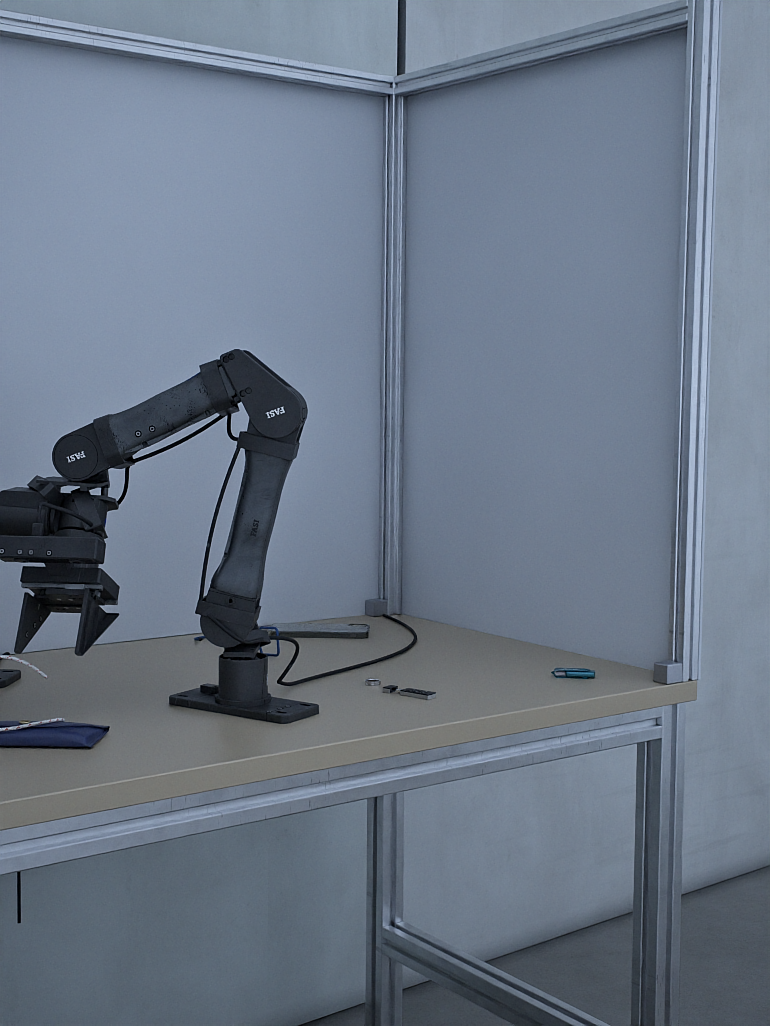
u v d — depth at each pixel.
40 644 2.165
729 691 3.401
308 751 1.615
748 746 3.465
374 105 2.453
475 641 2.280
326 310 2.427
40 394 2.134
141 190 2.206
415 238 2.457
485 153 2.305
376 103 2.455
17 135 2.083
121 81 2.172
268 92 2.326
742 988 2.842
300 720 1.743
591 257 2.129
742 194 3.288
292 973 2.632
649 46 2.022
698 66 1.916
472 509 2.371
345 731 1.691
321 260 2.413
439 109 2.391
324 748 1.628
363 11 2.567
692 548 1.986
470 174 2.336
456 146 2.361
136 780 1.488
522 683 1.969
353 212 2.444
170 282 2.247
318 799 1.641
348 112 2.422
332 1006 2.699
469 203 2.341
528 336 2.245
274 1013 2.613
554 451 2.210
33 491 1.765
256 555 1.759
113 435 1.748
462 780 2.869
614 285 2.095
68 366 2.157
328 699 1.859
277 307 2.368
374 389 2.500
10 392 2.106
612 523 2.120
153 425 1.749
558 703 1.849
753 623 3.441
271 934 2.595
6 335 2.096
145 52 2.160
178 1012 2.480
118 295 2.196
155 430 1.750
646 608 2.074
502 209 2.279
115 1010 2.401
